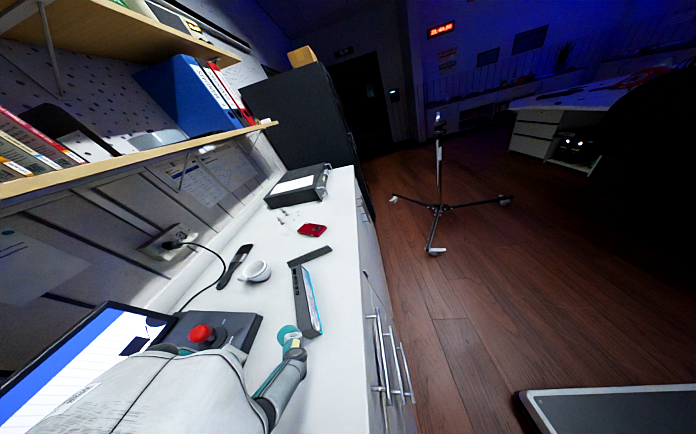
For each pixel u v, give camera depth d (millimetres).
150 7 559
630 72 2634
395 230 1679
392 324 838
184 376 78
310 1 2203
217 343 321
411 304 1074
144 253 478
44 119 329
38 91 396
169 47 567
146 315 330
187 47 596
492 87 3513
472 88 3539
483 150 2745
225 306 444
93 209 420
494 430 636
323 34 3079
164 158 398
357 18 2935
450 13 2862
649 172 1504
